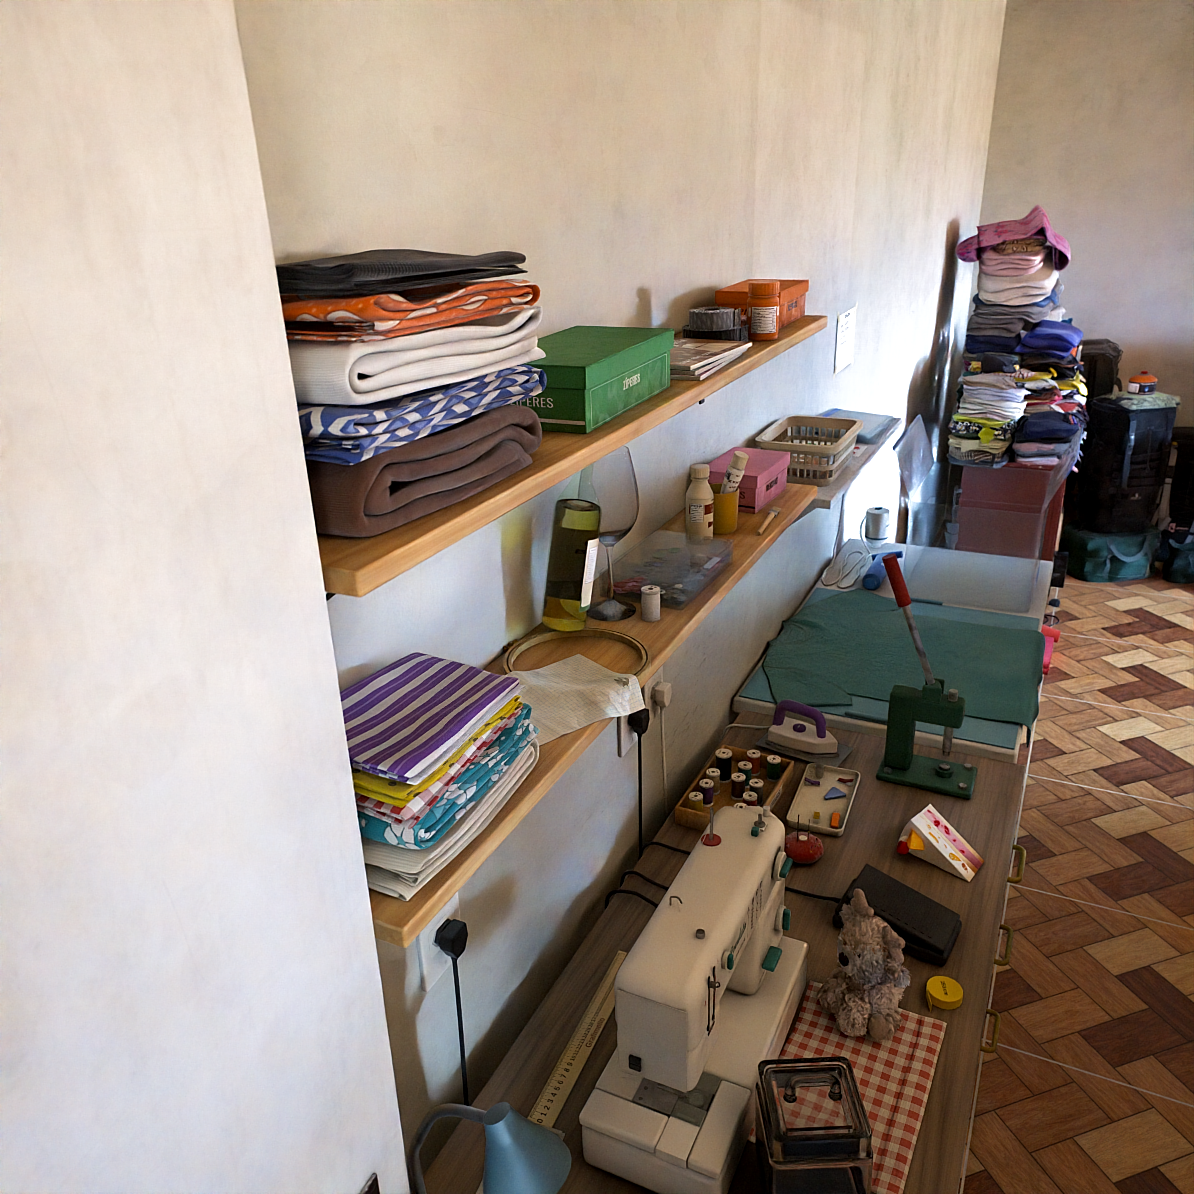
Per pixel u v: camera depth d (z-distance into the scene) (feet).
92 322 1.595
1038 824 9.899
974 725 6.908
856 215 8.771
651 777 6.127
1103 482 15.006
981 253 13.510
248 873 2.104
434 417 2.613
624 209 4.663
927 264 12.491
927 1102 4.161
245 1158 2.223
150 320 1.697
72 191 1.538
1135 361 16.120
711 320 4.911
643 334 3.905
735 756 6.481
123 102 1.602
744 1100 3.859
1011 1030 7.603
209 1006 2.048
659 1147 3.695
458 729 2.940
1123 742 11.229
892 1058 4.359
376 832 2.803
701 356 4.400
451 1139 4.062
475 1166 3.951
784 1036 4.369
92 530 1.641
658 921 3.813
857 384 9.854
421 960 3.960
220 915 2.042
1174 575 15.230
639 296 4.952
